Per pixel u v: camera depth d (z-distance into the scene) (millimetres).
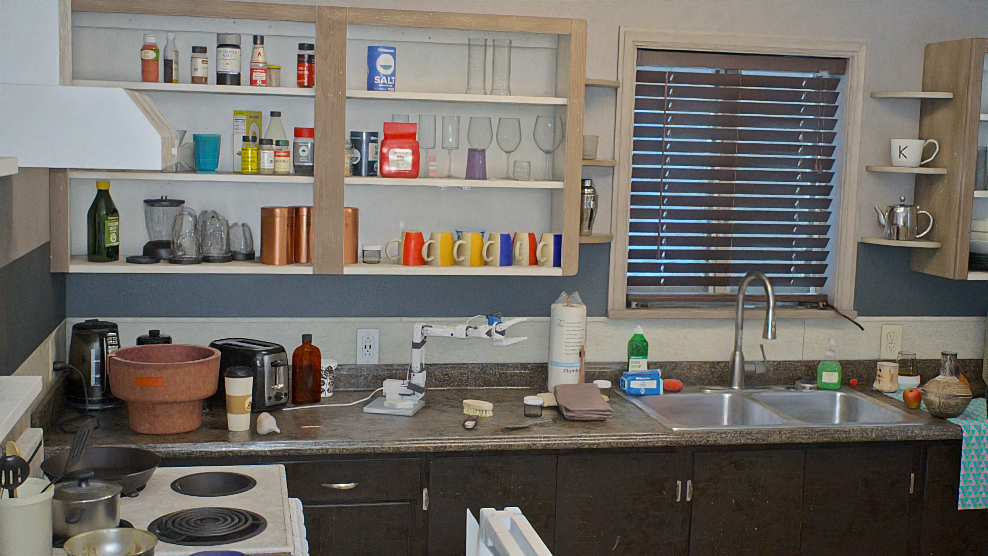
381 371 3827
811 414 4001
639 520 3425
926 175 4070
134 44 3567
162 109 3605
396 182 3510
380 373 3824
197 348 3387
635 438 3369
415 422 3422
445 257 3596
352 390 3808
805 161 4096
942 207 3975
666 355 4029
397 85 3738
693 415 3916
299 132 3481
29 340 3018
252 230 3702
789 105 4055
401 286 3825
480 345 3894
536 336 3929
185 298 3693
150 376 3124
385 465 3255
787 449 3493
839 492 3543
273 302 3749
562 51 3755
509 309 3906
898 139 3979
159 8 3301
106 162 2198
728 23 3937
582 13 3835
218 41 3413
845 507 3553
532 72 3819
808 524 3535
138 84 3332
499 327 3460
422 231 3810
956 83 3901
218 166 3658
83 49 3540
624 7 3860
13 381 1571
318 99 3417
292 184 3710
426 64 3748
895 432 3533
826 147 4102
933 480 3602
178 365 3137
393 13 3431
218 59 3417
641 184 3989
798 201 4110
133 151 2206
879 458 3556
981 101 4148
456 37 3745
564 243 3616
